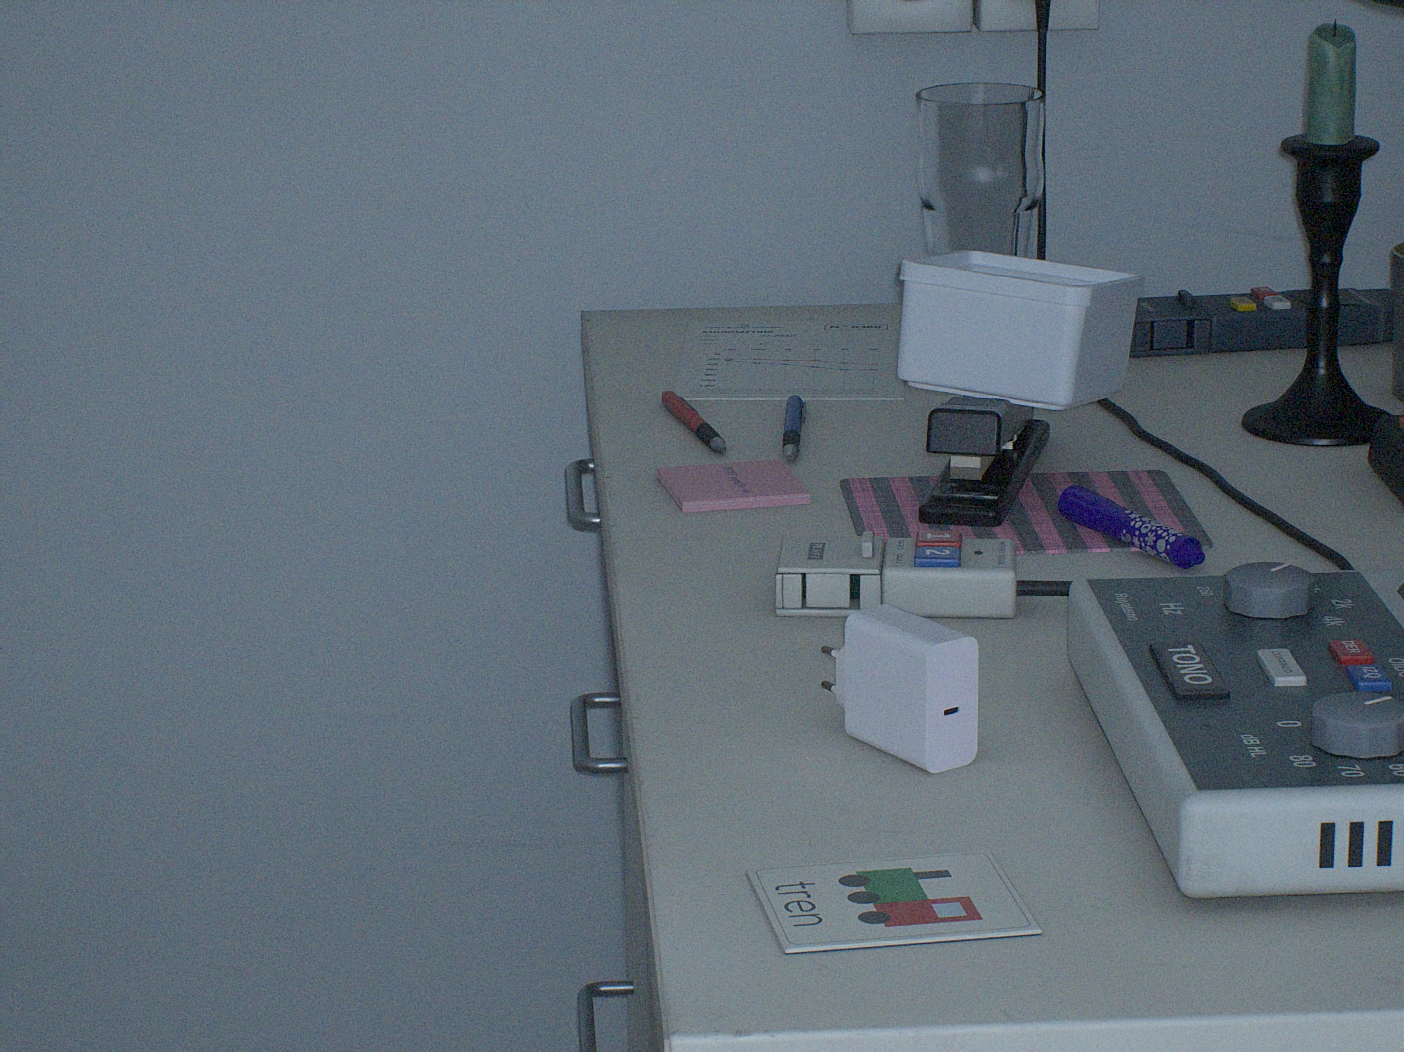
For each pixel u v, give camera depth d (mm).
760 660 1830
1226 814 1495
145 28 2556
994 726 1732
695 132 2601
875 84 2599
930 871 1550
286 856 2739
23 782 2710
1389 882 1508
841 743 1712
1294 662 1642
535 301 2629
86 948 2751
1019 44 2597
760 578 1961
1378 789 1502
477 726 2719
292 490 2658
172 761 2712
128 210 2592
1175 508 2073
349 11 2561
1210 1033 1413
